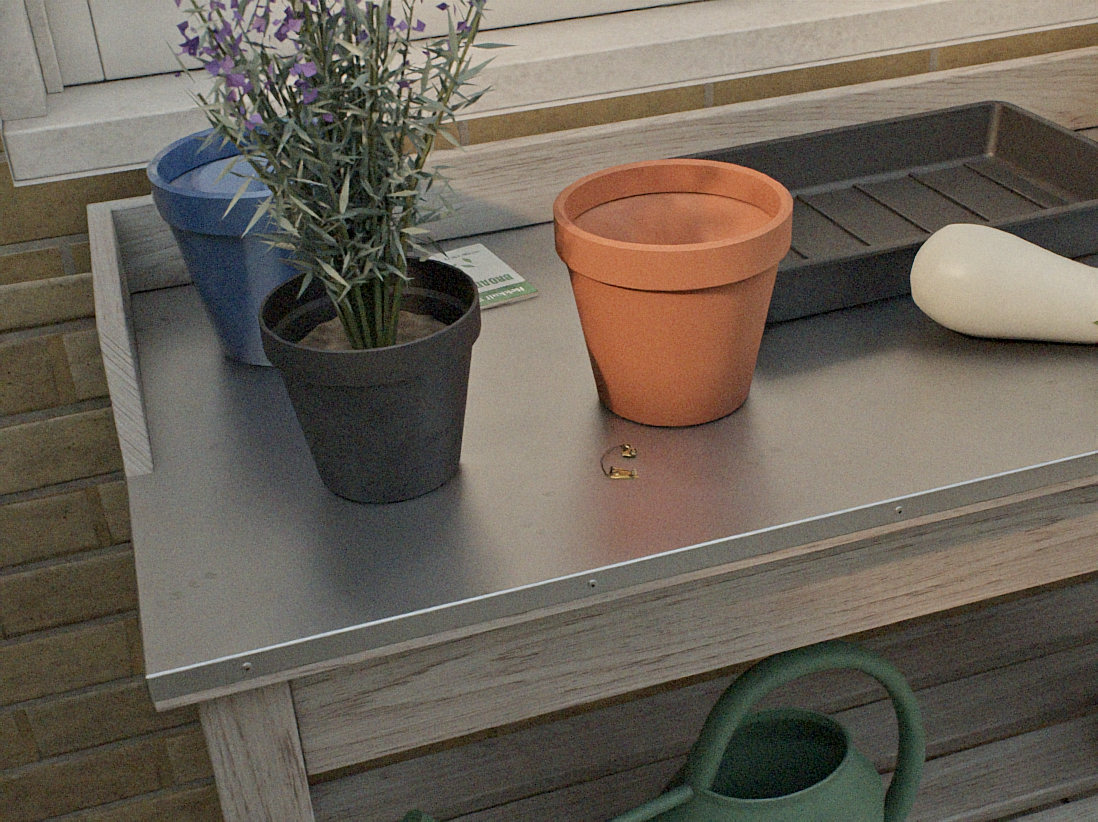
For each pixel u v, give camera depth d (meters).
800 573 0.860
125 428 0.884
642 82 1.216
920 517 0.827
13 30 1.069
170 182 0.994
